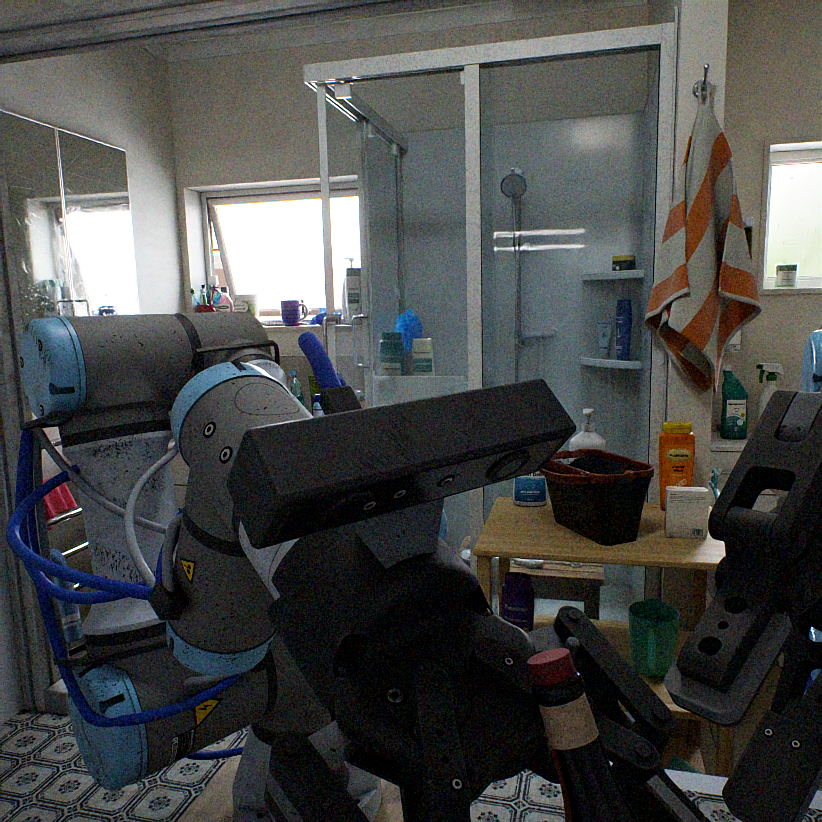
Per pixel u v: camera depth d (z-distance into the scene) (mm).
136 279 2722
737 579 213
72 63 2418
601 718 239
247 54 2874
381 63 1826
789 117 2445
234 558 346
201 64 2928
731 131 2494
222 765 691
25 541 452
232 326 552
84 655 2501
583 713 192
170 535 372
